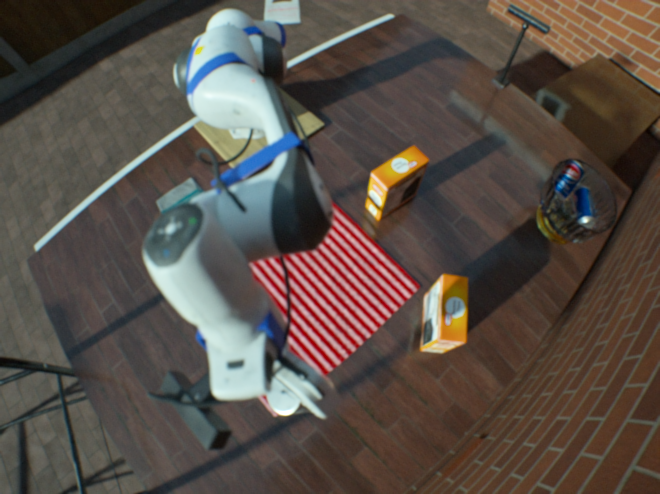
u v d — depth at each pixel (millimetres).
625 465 544
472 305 965
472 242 1037
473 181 1119
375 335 935
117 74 2424
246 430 839
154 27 2669
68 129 2211
